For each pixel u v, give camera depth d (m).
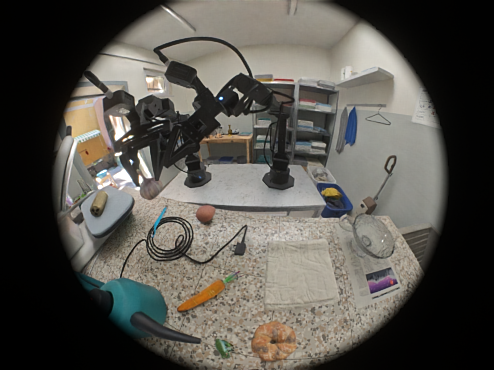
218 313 0.145
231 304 0.167
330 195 1.324
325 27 0.553
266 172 0.807
